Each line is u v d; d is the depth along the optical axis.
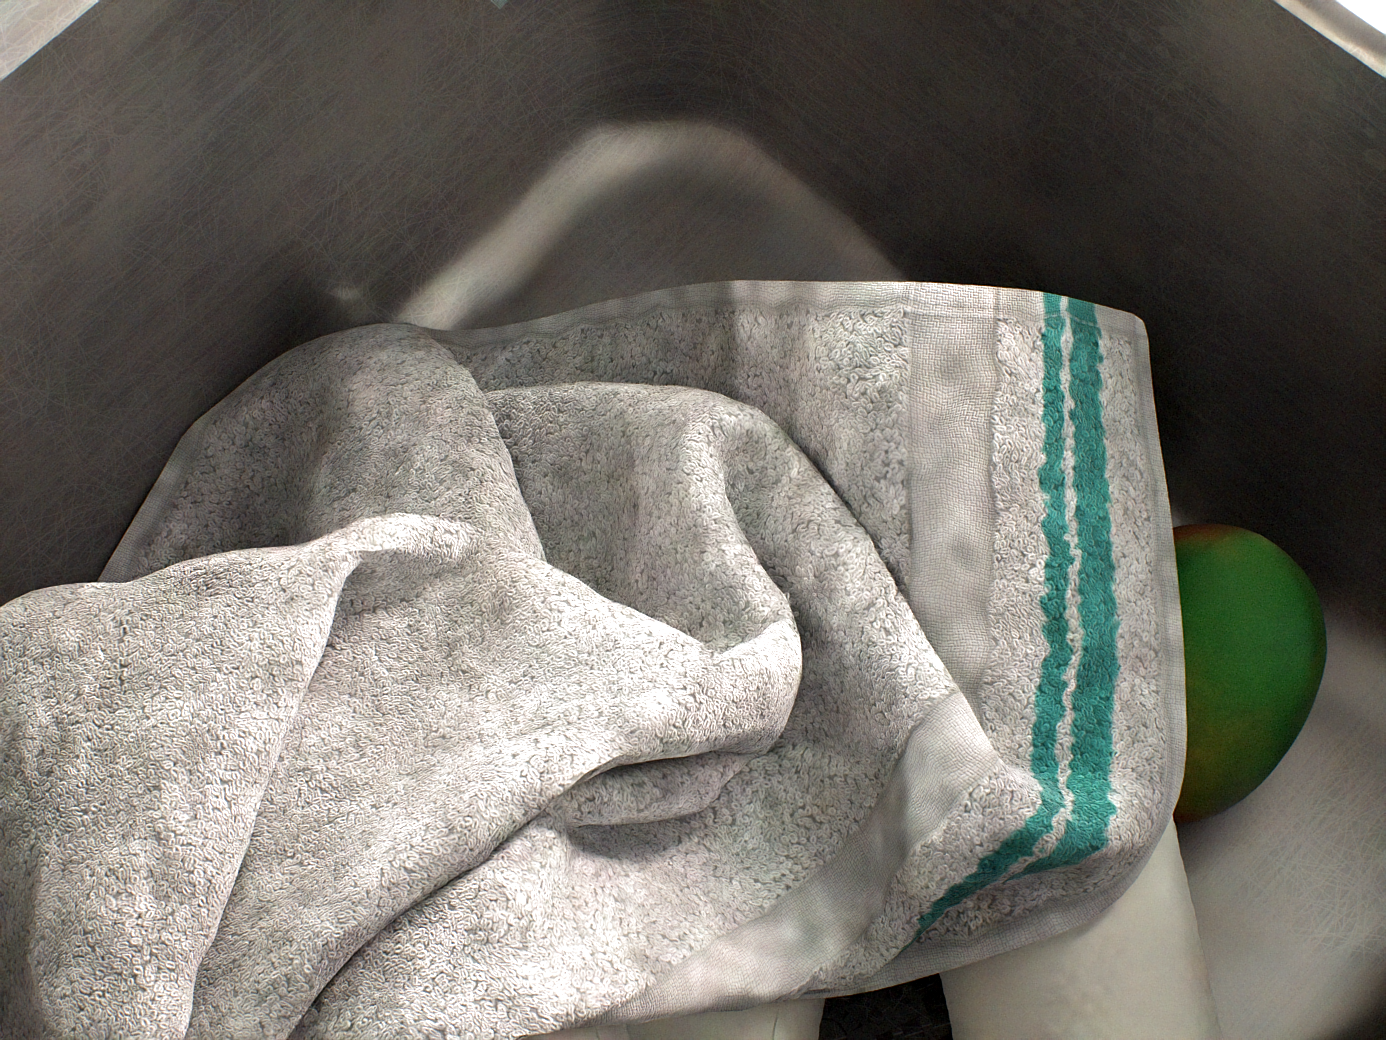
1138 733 0.644
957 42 0.724
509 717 0.620
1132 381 0.662
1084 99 0.700
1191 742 0.688
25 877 0.621
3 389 0.692
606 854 0.637
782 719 0.636
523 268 0.815
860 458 0.646
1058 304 0.646
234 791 0.612
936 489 0.637
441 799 0.606
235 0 0.666
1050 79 0.705
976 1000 0.661
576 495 0.694
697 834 0.659
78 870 0.611
